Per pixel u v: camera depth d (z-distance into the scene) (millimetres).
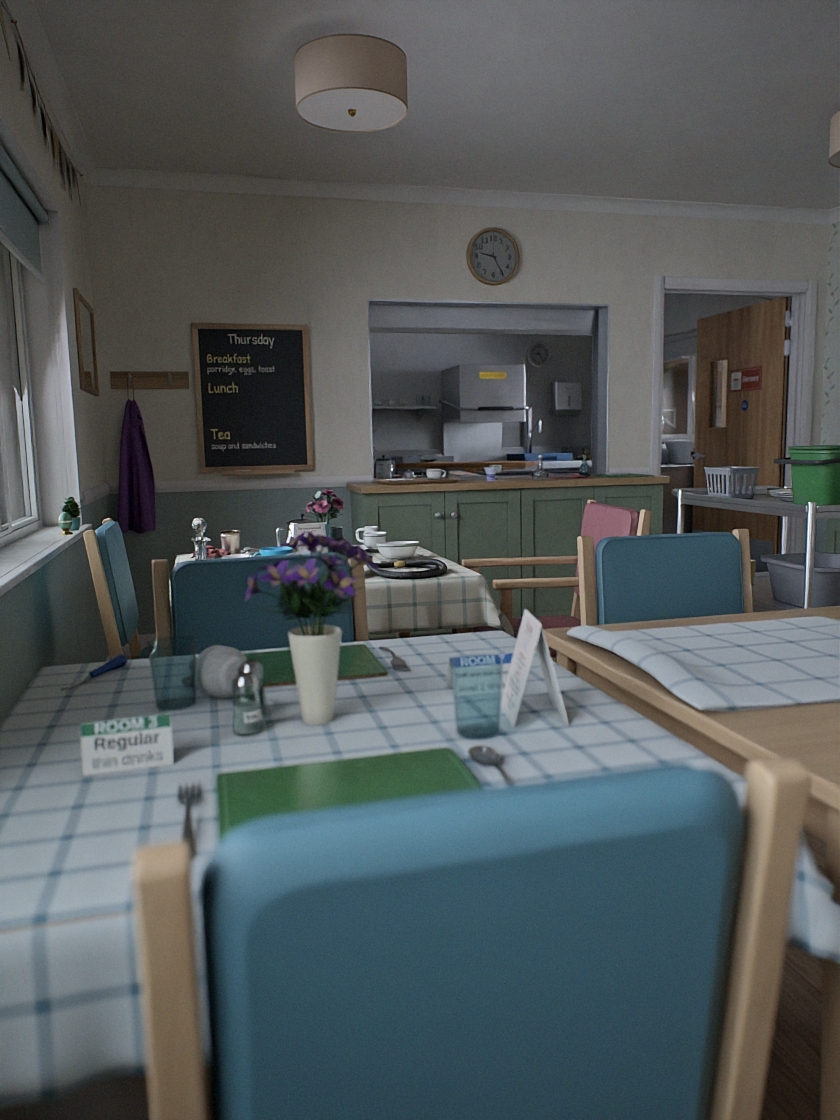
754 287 5274
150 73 3171
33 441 3390
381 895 516
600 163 4305
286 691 1336
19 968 692
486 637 1676
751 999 623
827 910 868
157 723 1045
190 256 4431
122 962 713
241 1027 514
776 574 2916
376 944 524
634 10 2777
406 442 8316
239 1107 531
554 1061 590
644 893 573
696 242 5151
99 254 4320
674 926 588
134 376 4421
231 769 1017
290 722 1186
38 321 3377
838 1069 1003
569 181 4593
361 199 4611
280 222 4524
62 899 731
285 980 513
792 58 3153
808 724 1146
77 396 3594
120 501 4417
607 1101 615
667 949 592
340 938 516
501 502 4588
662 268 5116
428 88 3354
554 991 574
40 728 1182
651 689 1327
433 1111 572
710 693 1239
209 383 4523
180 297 4445
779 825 586
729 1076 644
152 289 4405
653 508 4818
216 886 497
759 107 3616
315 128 3753
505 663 1321
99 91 3320
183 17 2764
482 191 4714
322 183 4504
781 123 3805
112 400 4424
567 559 3250
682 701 1258
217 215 4439
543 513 4659
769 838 587
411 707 1242
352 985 527
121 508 4419
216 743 1108
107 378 4405
